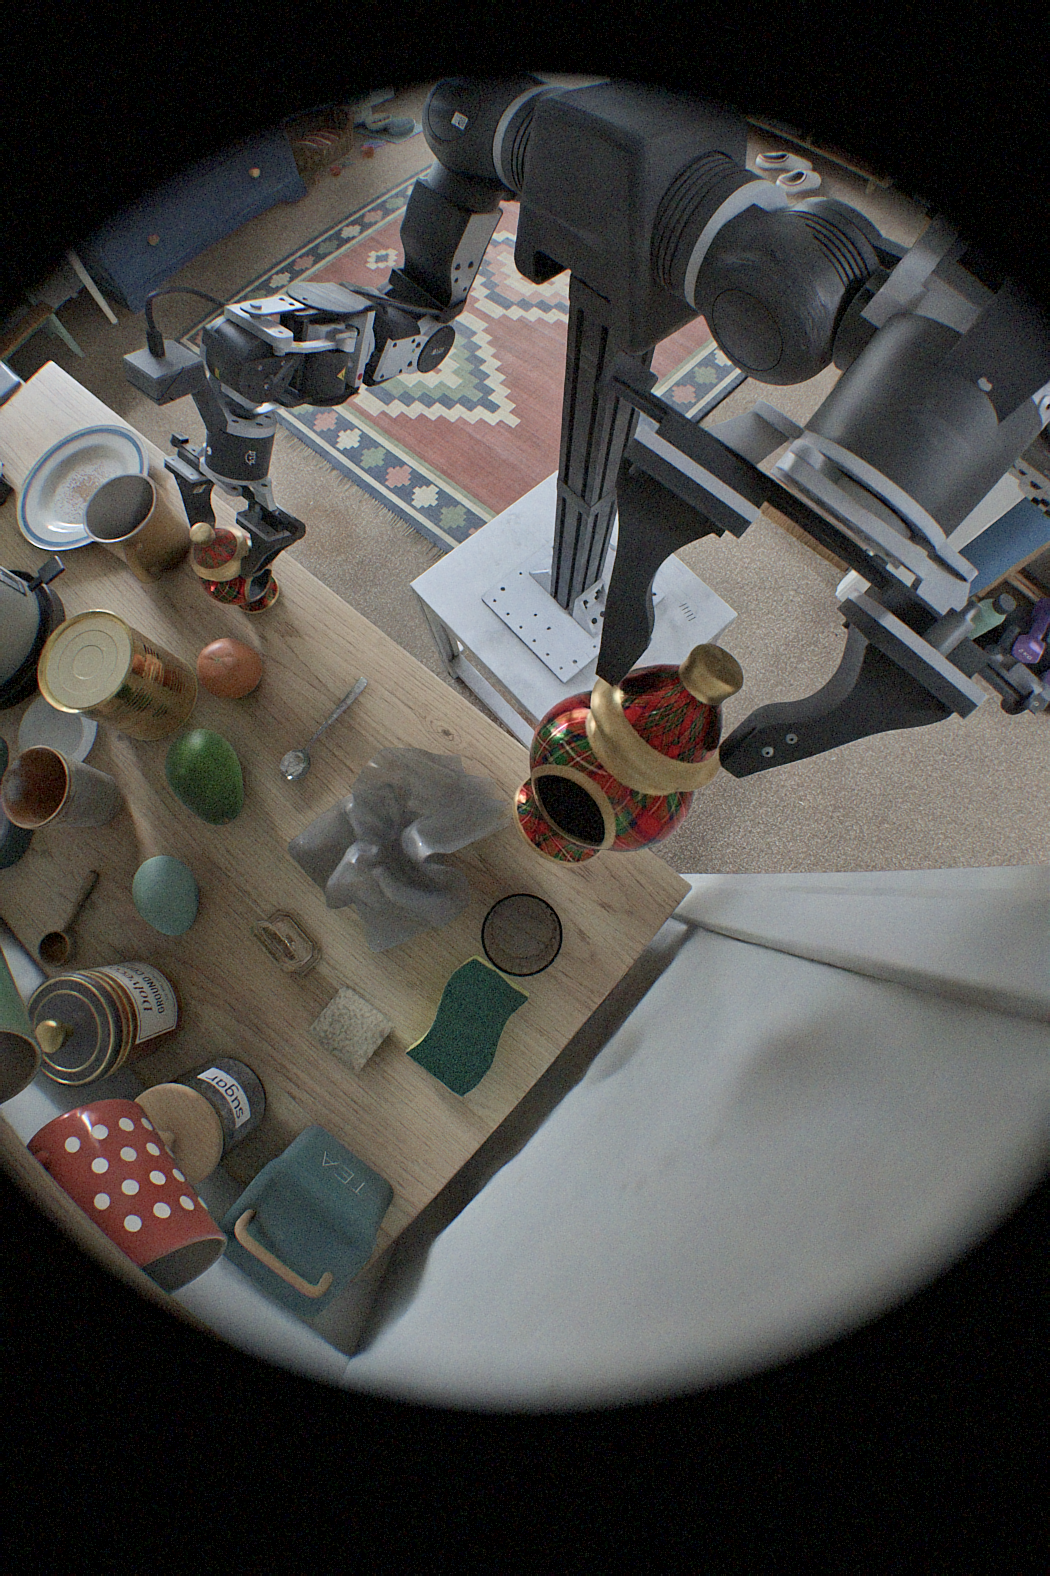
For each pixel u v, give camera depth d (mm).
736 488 175
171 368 370
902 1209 159
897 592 173
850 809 1445
